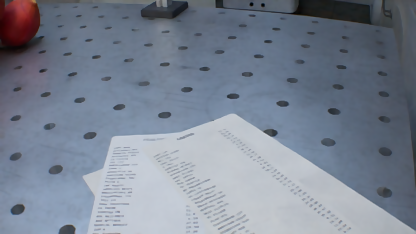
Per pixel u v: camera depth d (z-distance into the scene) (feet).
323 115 1.178
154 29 1.895
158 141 1.090
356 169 0.955
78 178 0.972
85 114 1.241
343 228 0.788
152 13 2.053
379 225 0.785
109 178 0.964
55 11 2.348
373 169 0.950
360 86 1.327
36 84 1.451
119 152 1.058
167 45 1.705
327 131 1.105
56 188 0.939
